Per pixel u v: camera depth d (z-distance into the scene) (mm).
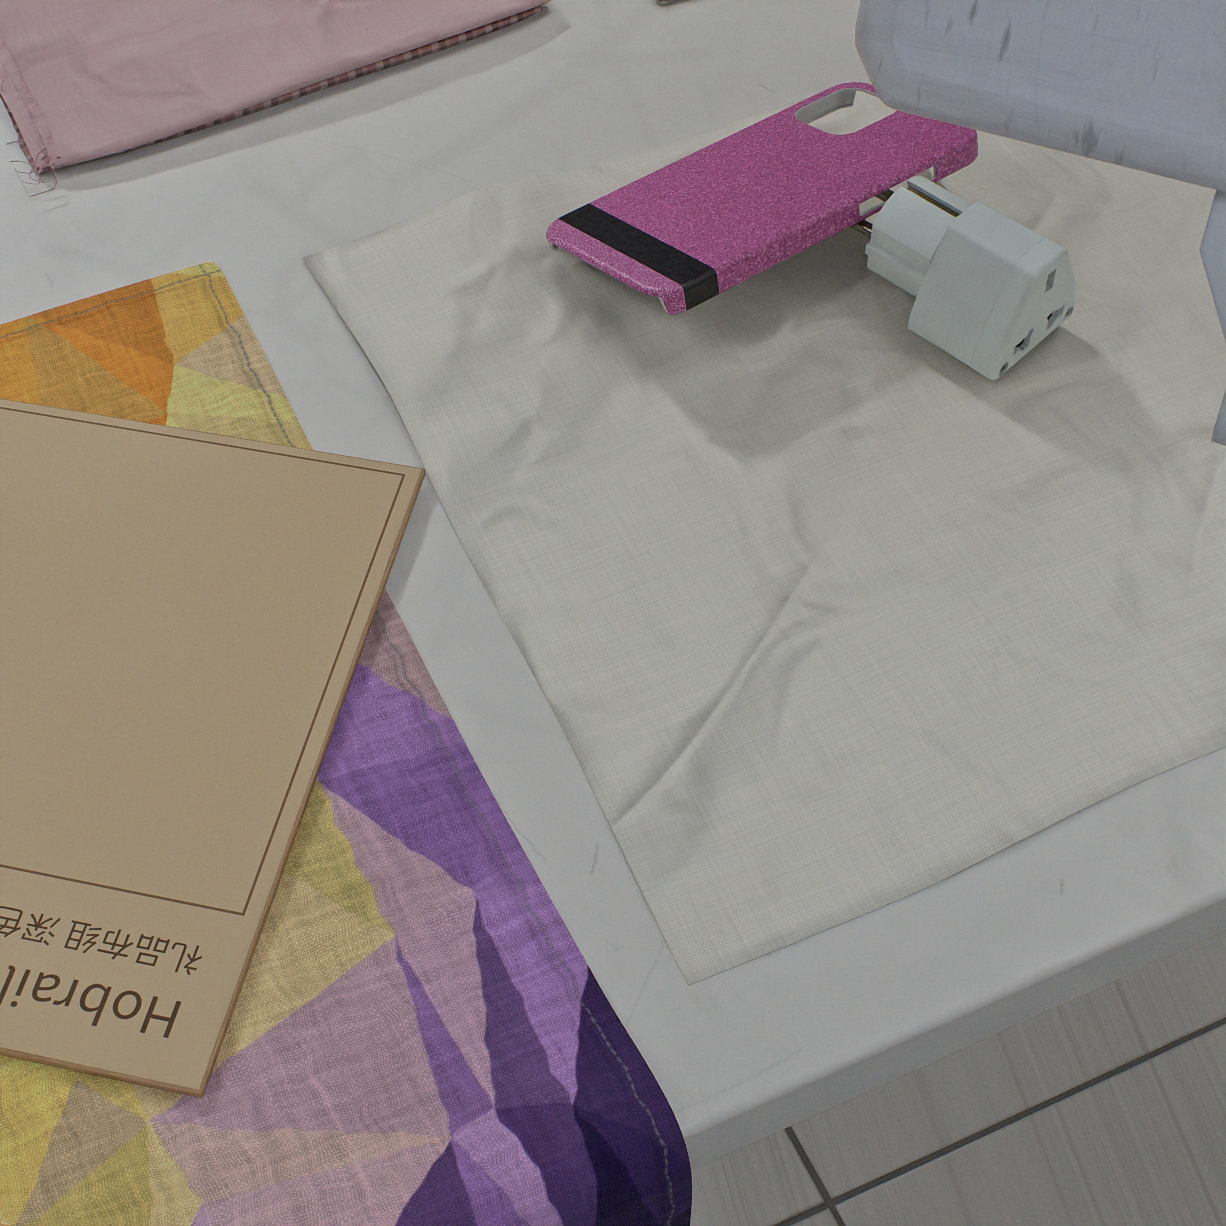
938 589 664
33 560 659
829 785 617
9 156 789
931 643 651
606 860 601
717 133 801
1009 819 610
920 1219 1328
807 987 577
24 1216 531
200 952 574
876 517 682
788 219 718
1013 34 352
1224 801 617
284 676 632
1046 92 354
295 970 576
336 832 604
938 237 708
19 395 710
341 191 778
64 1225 529
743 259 705
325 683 631
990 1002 577
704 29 843
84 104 792
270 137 797
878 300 745
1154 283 754
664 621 654
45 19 825
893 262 720
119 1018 561
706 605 658
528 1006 571
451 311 737
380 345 724
